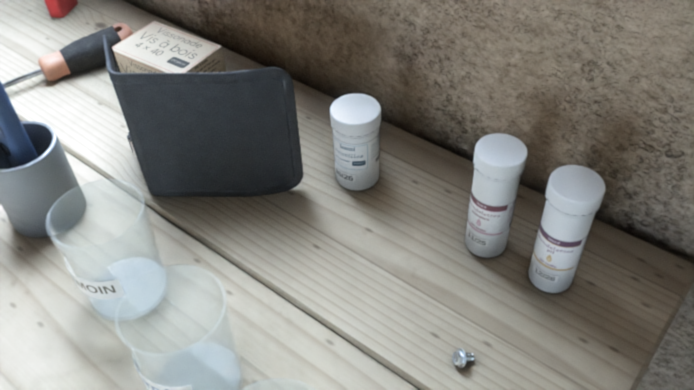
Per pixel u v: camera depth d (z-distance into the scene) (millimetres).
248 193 561
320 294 489
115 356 457
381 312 476
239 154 530
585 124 506
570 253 447
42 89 688
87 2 817
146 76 479
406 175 576
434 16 542
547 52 488
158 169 546
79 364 453
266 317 475
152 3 797
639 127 483
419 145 604
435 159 590
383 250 517
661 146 479
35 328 476
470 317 470
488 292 485
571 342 453
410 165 585
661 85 446
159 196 569
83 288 452
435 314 473
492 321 467
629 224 529
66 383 444
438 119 598
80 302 491
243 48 729
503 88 532
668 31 421
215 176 549
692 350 573
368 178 555
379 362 451
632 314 467
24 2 823
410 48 580
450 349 452
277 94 496
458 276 496
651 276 490
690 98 437
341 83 657
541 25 480
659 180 491
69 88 688
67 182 526
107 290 447
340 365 446
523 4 478
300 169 553
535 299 479
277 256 516
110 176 590
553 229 438
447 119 590
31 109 664
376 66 614
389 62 602
